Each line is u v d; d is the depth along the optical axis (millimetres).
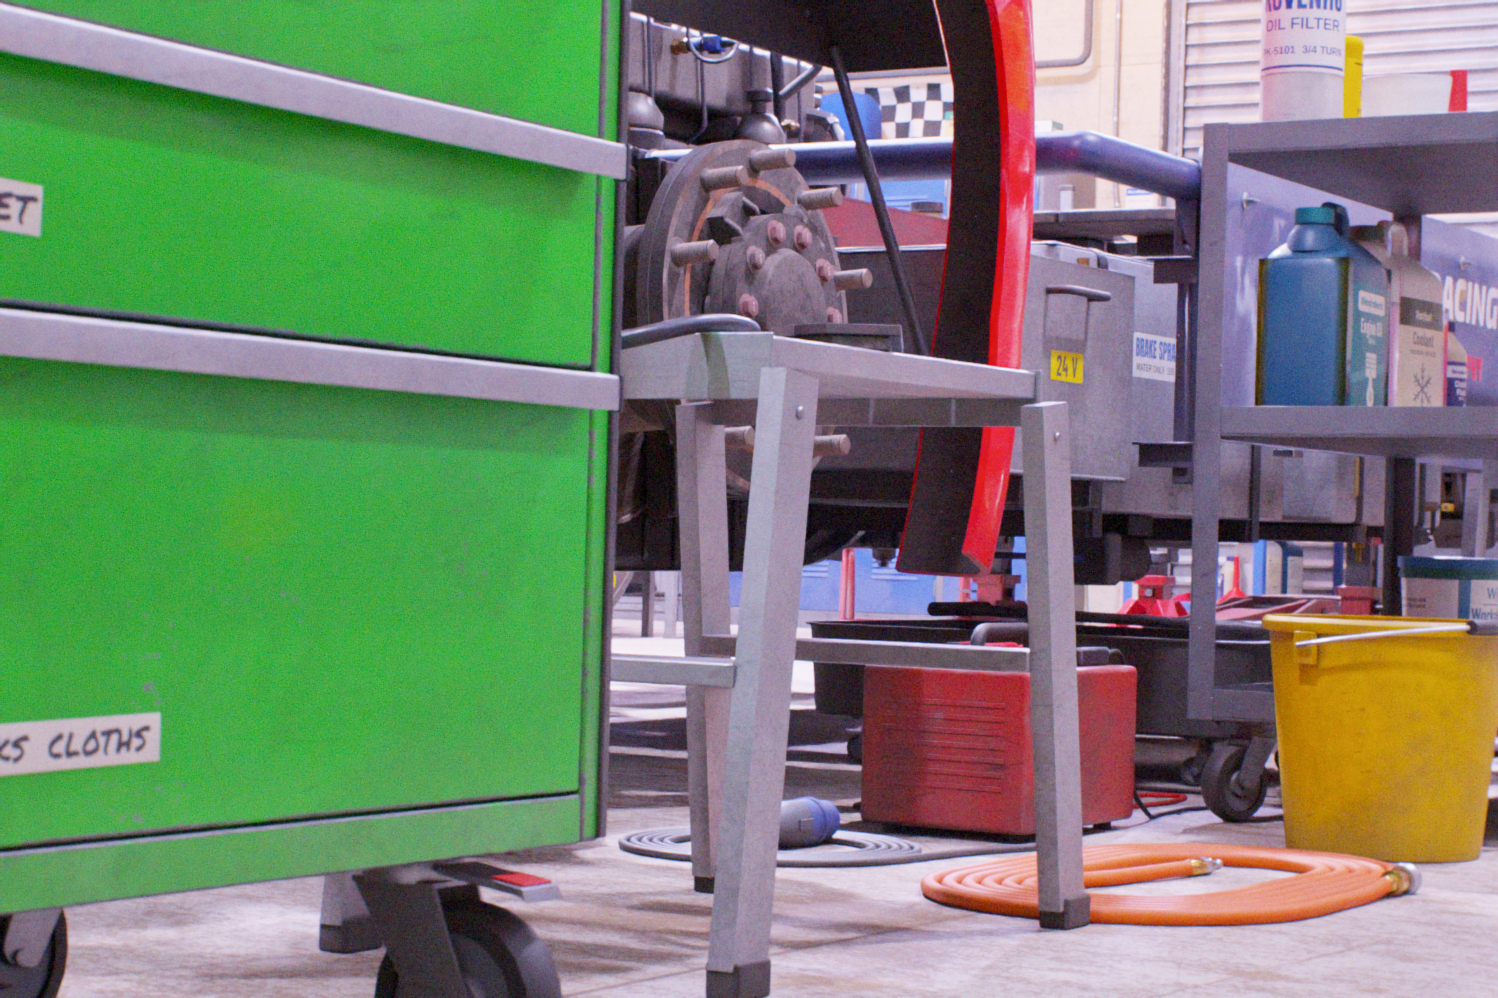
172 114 1510
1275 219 4529
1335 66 3794
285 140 1583
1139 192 11281
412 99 1633
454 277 1710
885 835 3512
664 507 3382
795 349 2330
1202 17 11254
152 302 1500
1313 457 5425
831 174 4261
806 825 3316
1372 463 5557
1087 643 4400
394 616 1669
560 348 1800
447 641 1711
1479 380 5362
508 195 1752
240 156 1553
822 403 2803
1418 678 3344
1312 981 2418
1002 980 2373
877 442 4025
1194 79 11267
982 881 2947
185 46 1482
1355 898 2919
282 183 1582
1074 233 6788
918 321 3882
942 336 3947
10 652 1422
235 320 1552
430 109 1646
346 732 1635
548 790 1798
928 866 3190
